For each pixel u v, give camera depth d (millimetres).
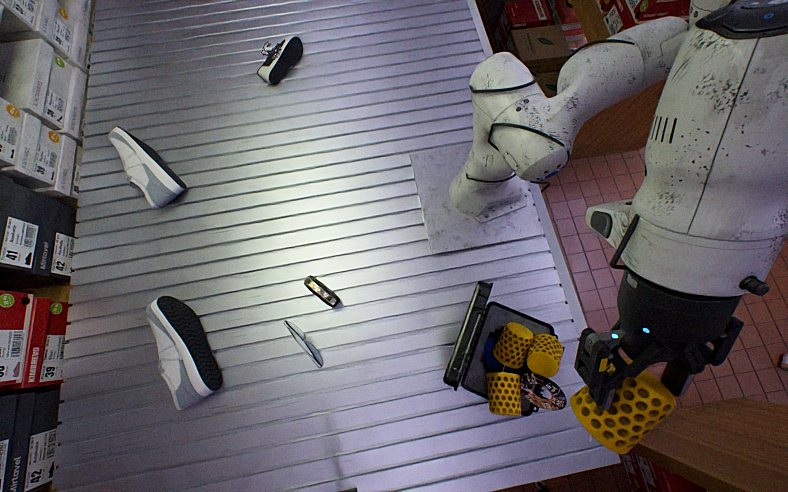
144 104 1016
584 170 1965
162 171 869
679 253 225
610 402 328
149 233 898
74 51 1085
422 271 867
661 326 260
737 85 174
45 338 848
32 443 789
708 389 1624
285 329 826
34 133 895
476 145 677
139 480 734
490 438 756
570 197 1916
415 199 925
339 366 812
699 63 187
